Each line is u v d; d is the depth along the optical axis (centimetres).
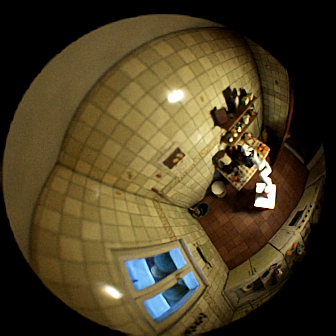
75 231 38.0
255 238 113.2
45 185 34.3
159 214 125.9
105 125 59.3
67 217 39.2
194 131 95.0
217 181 178.2
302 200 46.9
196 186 170.4
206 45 27.4
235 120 80.6
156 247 82.0
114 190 96.7
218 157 127.0
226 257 133.5
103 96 44.7
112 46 11.0
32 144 11.3
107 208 73.6
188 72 50.7
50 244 18.0
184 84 58.4
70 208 45.1
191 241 124.7
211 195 215.1
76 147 57.1
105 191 85.3
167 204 165.5
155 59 37.1
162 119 75.0
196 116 83.7
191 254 95.7
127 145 77.9
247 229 133.7
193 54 36.9
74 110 37.2
